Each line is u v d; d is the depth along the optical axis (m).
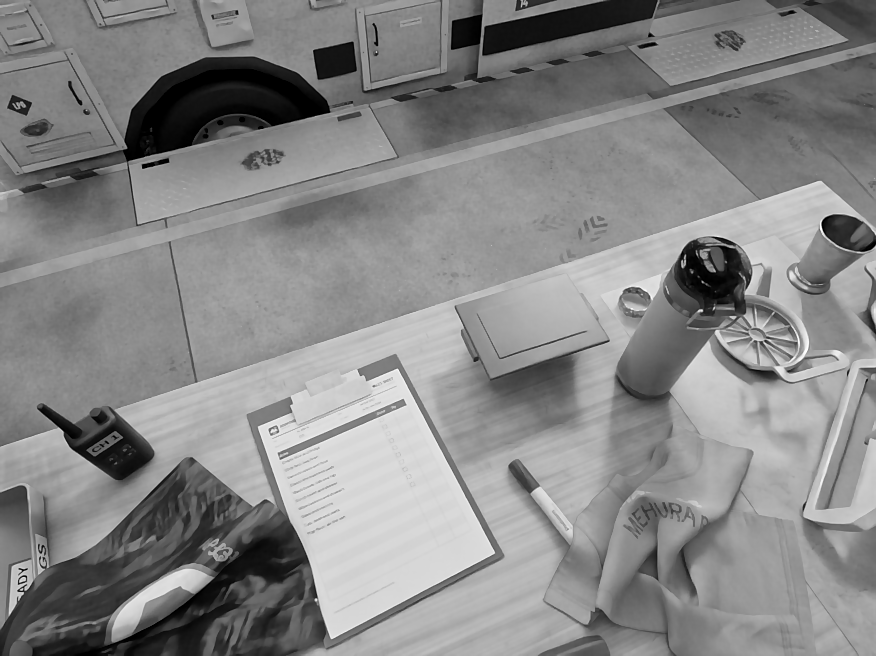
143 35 2.031
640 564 0.631
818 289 0.874
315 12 2.198
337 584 0.640
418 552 0.660
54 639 0.540
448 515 0.684
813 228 0.960
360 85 2.527
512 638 0.613
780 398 0.776
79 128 2.192
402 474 0.713
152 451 0.722
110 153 2.335
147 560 0.647
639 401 0.775
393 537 0.669
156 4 1.960
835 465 0.707
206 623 0.615
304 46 2.288
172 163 2.269
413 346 0.826
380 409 0.764
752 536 0.671
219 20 2.070
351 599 0.631
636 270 0.907
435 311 0.862
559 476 0.715
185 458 0.727
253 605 0.629
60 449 0.736
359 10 2.246
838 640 0.610
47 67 1.983
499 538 0.673
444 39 2.488
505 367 0.718
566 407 0.770
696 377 0.795
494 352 0.730
